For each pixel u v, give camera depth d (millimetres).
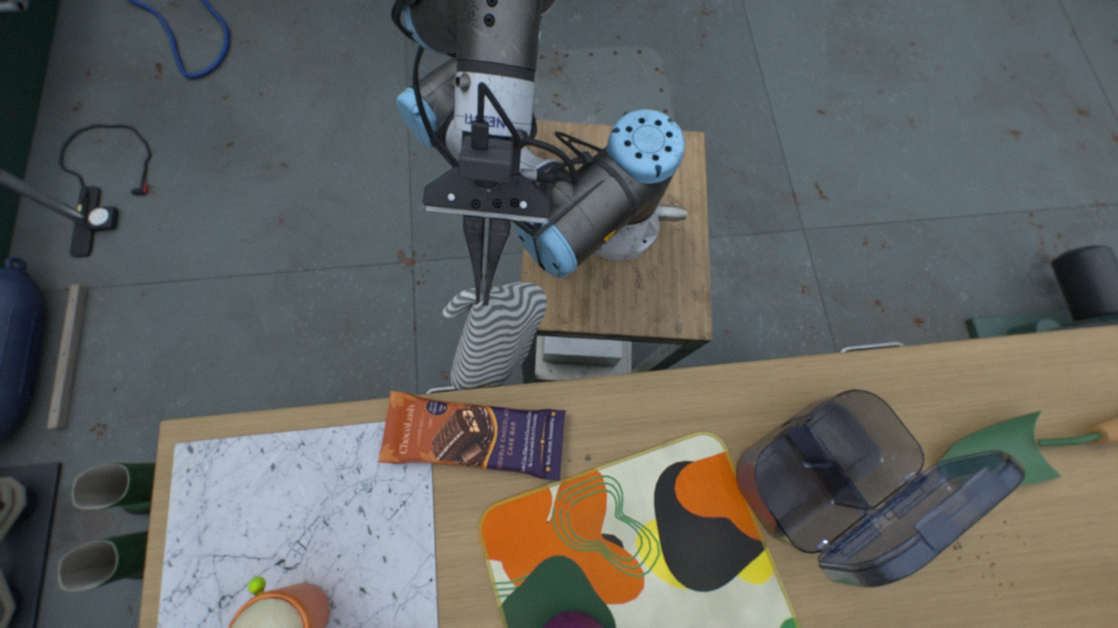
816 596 503
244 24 1690
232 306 1418
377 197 1532
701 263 730
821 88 1715
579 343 1172
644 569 500
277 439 521
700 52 1737
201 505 500
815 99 1701
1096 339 593
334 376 1376
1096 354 587
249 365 1374
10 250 1437
